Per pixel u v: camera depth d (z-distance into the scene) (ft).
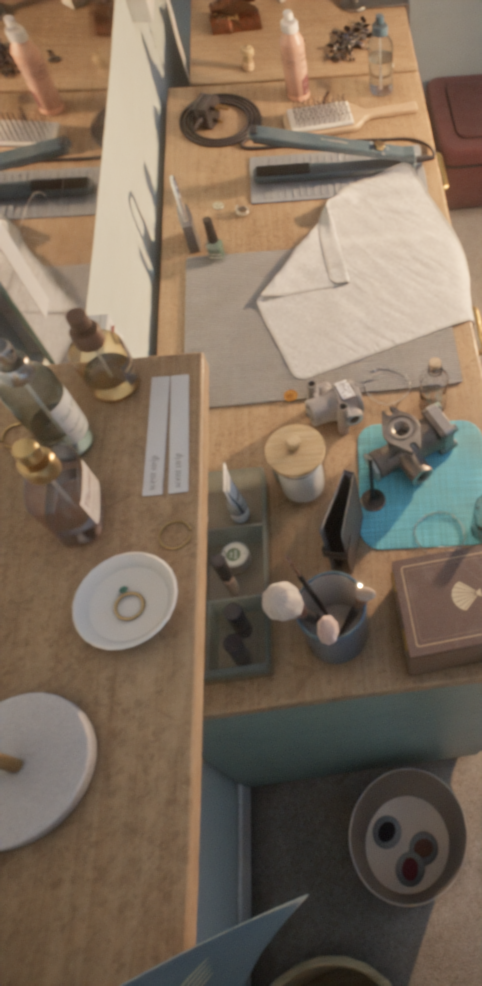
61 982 1.327
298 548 3.004
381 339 3.543
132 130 3.755
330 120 4.287
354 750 3.957
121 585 1.667
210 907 3.691
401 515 3.078
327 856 4.662
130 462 1.843
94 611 1.631
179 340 3.550
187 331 3.563
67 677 1.578
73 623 1.637
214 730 3.082
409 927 4.483
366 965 3.615
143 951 1.343
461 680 2.747
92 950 1.345
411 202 4.038
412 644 2.545
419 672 2.725
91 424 1.899
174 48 5.172
